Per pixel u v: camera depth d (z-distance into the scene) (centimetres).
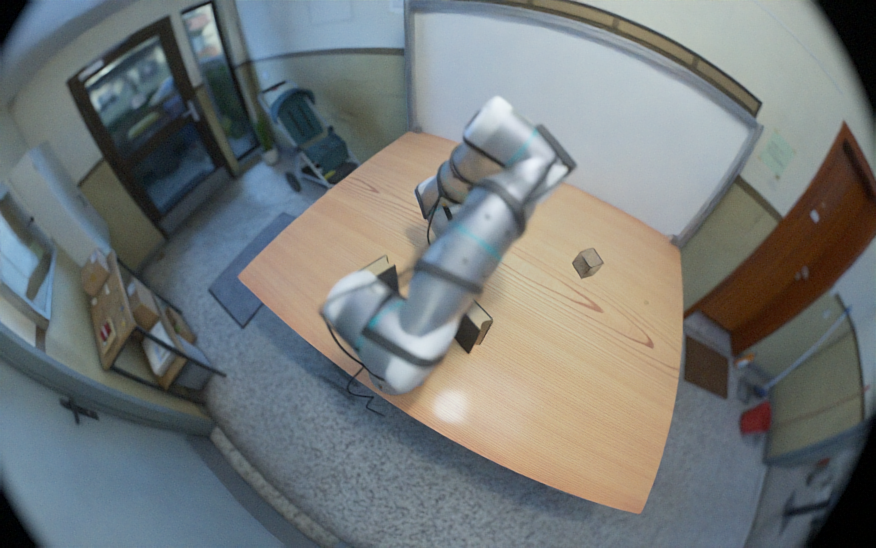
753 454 71.9
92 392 45.5
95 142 99.5
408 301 40.6
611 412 64.7
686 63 53.4
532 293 90.3
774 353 92.8
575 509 96.8
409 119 147.6
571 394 69.7
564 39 75.0
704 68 48.5
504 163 42.1
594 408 66.3
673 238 101.5
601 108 88.4
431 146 143.9
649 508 84.5
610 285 91.2
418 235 105.6
